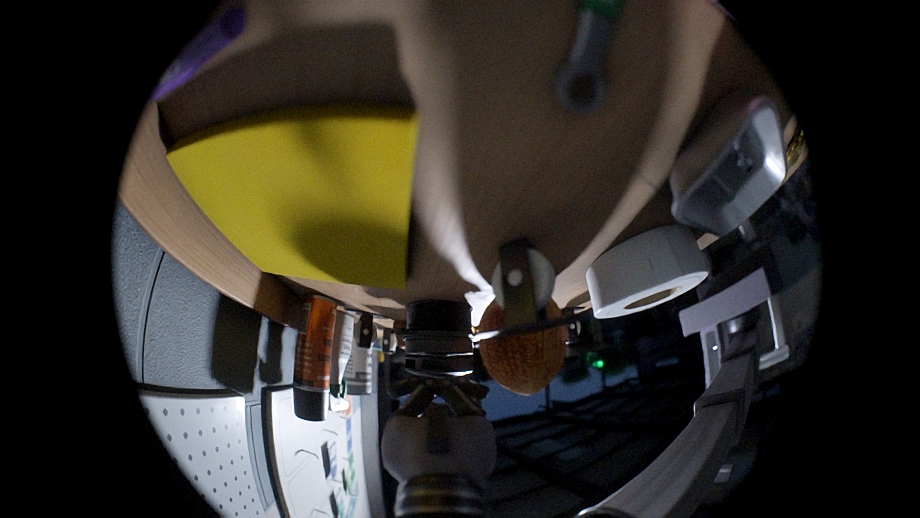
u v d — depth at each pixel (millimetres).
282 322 252
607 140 86
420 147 94
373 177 90
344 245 141
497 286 171
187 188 55
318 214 108
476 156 101
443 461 99
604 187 116
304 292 291
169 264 55
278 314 240
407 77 63
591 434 5022
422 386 184
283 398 231
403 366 3708
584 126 81
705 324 365
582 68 51
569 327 385
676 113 59
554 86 64
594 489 1770
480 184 118
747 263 289
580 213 141
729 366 146
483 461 110
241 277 153
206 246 94
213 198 73
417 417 138
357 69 55
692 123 59
